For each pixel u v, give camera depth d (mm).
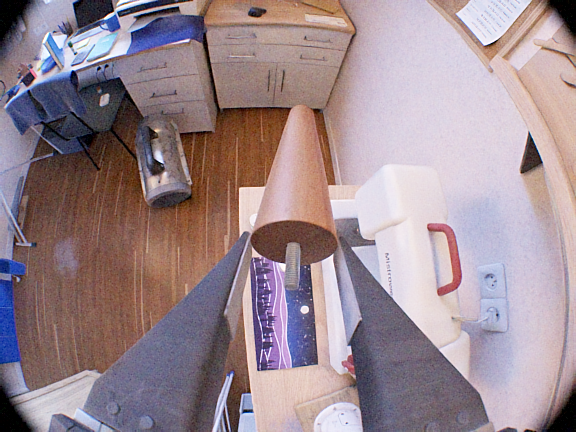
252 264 504
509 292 326
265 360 445
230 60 1047
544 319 222
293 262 117
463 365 220
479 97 375
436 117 538
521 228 308
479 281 410
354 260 109
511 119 303
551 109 128
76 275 1035
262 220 115
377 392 53
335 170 1420
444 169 537
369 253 475
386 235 302
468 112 420
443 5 364
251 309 478
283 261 142
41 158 1169
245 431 642
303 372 448
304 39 927
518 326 283
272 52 1028
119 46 685
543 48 103
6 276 825
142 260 1140
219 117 1472
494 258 378
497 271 360
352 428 325
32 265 968
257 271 501
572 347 78
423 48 516
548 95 125
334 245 123
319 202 121
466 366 220
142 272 1121
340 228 483
